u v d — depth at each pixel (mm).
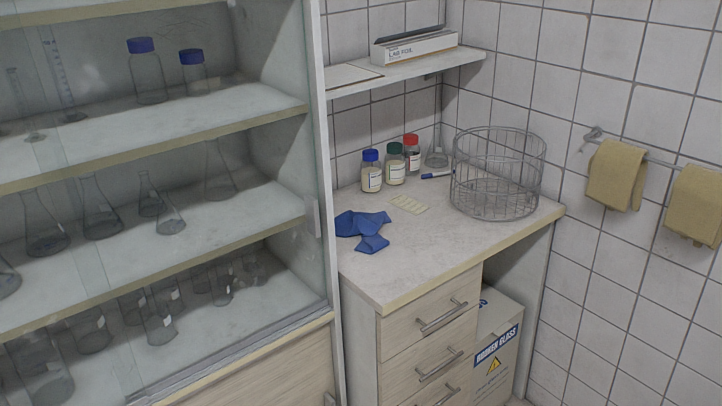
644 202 1438
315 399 1533
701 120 1258
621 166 1348
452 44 1684
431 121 1947
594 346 1740
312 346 1437
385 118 1800
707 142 1263
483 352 1787
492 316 1830
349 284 1357
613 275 1593
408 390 1497
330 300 1398
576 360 1823
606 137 1465
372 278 1352
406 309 1341
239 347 1274
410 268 1384
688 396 1523
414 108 1867
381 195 1735
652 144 1370
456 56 1621
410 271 1373
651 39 1287
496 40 1656
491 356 1841
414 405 1550
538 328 1921
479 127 1684
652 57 1299
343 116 1685
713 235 1220
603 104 1441
